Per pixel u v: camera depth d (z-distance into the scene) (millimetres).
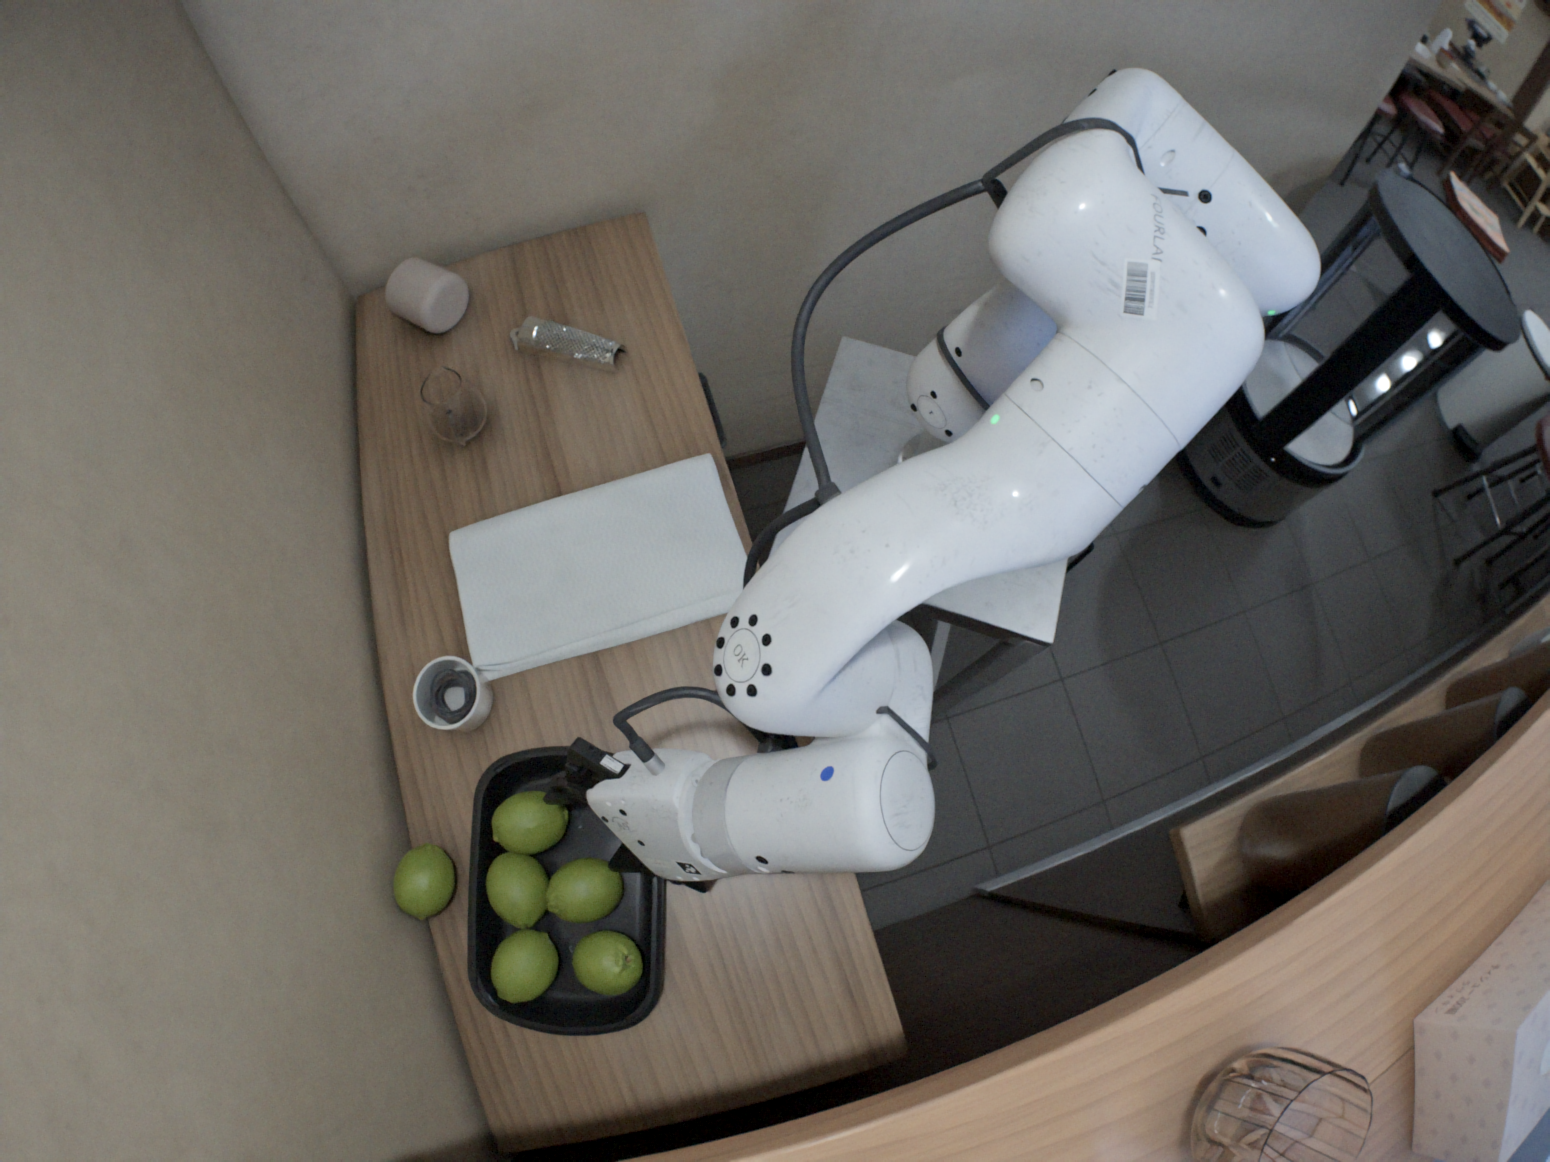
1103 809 1514
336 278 819
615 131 775
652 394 808
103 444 344
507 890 592
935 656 1473
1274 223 296
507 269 865
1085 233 262
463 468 780
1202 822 677
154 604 380
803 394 384
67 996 211
